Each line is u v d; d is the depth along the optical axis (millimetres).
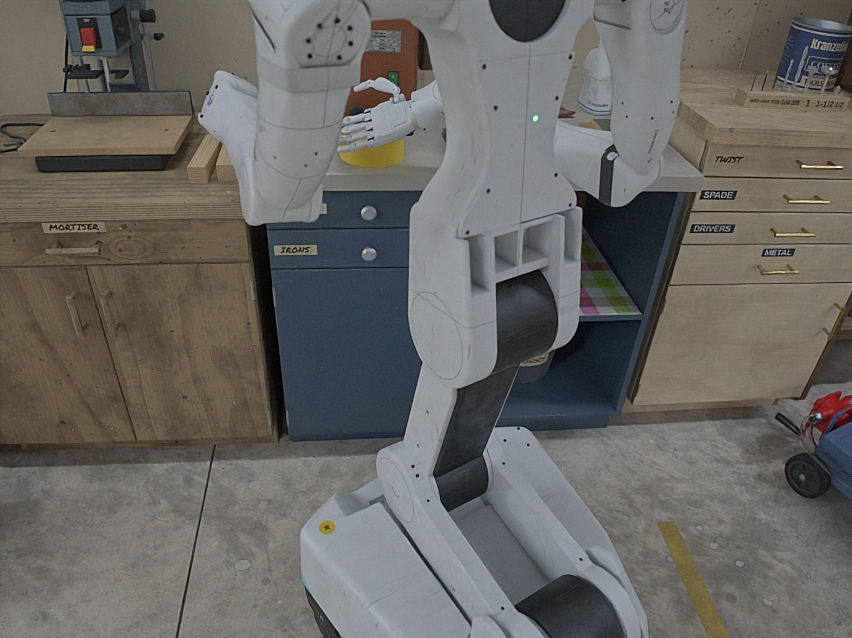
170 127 1502
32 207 1279
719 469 1852
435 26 697
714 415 2040
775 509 1738
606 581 1022
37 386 1568
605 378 1930
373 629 1065
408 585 1101
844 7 1795
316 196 825
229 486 1726
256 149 737
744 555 1614
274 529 1623
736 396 1936
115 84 1557
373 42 1376
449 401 985
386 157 1341
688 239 1592
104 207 1297
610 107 1701
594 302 1697
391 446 1189
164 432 1698
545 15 724
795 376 1915
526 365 1897
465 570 1033
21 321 1458
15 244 1347
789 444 1945
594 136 1022
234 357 1580
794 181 1527
